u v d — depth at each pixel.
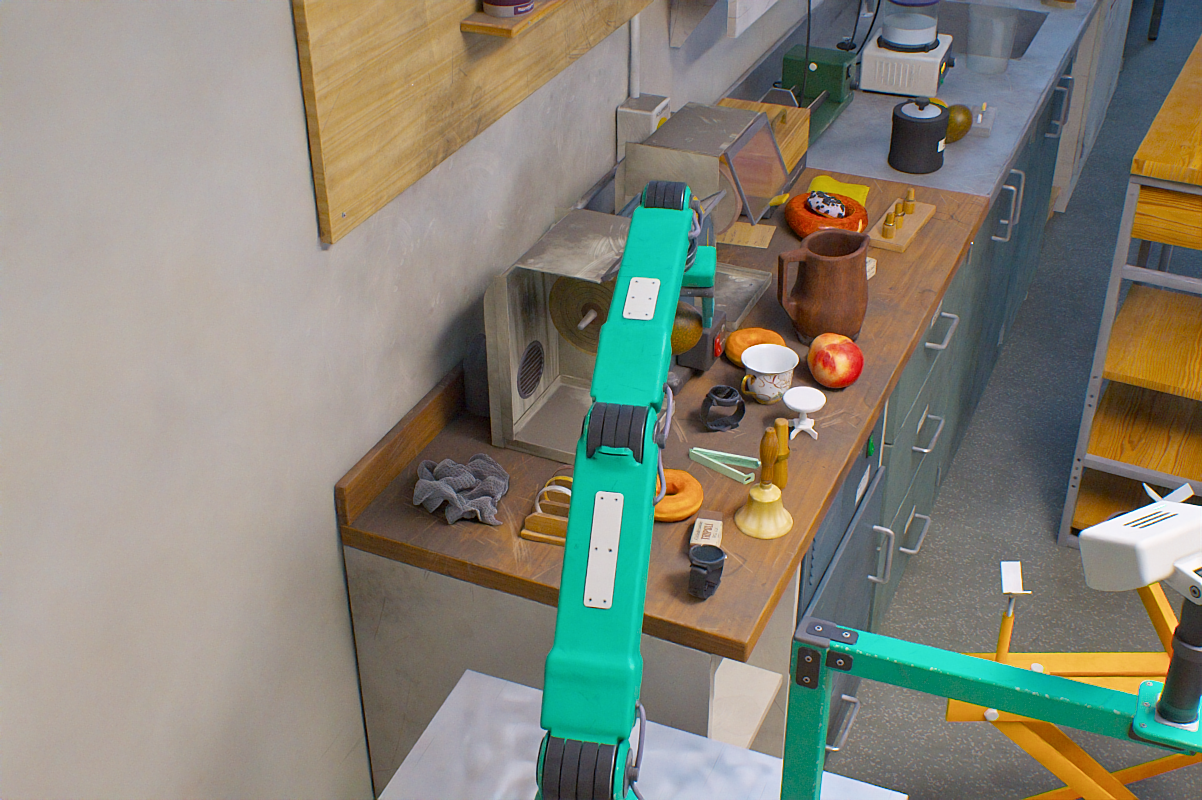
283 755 2.138
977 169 3.114
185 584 1.825
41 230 1.470
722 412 2.353
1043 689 1.202
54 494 1.572
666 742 1.846
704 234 2.386
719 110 2.561
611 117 2.730
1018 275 4.007
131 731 1.789
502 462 2.250
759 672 2.445
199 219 1.694
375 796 2.445
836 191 3.024
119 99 1.531
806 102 3.370
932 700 3.064
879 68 3.439
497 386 2.224
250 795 2.078
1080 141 4.853
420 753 1.839
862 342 2.527
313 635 2.141
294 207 1.862
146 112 1.573
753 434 2.299
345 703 2.277
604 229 2.181
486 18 2.099
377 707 2.308
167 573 1.786
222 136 1.699
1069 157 4.873
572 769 1.480
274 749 2.111
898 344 2.519
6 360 1.465
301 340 1.943
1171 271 4.609
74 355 1.553
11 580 1.540
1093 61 4.708
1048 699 1.198
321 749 2.239
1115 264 3.082
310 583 2.101
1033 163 3.772
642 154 2.461
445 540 2.092
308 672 2.152
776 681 2.426
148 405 1.683
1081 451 3.333
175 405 1.728
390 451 2.186
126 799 1.810
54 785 1.678
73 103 1.472
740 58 3.335
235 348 1.812
